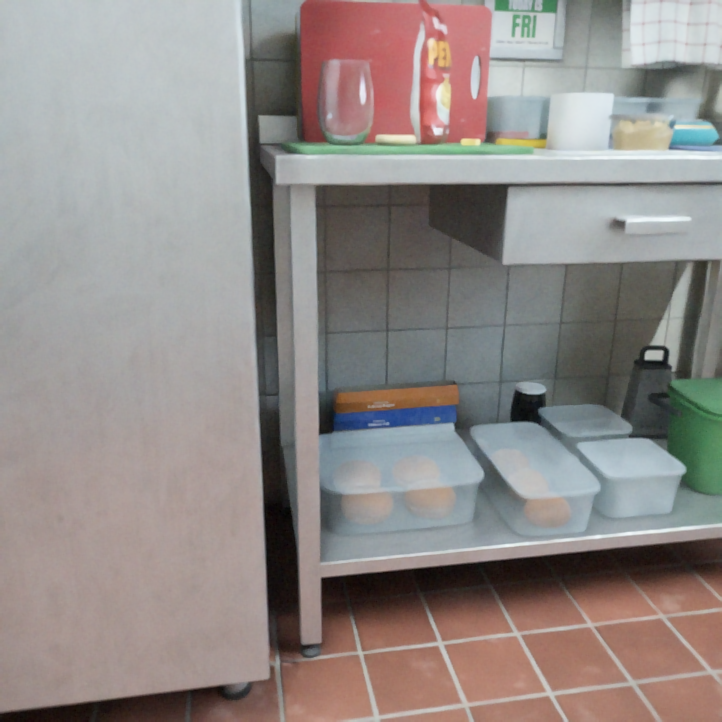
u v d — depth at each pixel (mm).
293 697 1224
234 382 942
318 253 1657
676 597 1493
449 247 1709
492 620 1420
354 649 1338
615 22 1608
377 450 1697
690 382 1577
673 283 1849
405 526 1376
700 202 1146
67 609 1006
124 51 795
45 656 1023
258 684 1253
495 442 1744
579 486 1534
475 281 1748
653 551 1653
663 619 1428
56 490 946
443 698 1225
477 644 1353
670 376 1734
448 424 1735
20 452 921
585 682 1263
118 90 807
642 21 1461
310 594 1269
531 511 1363
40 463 930
